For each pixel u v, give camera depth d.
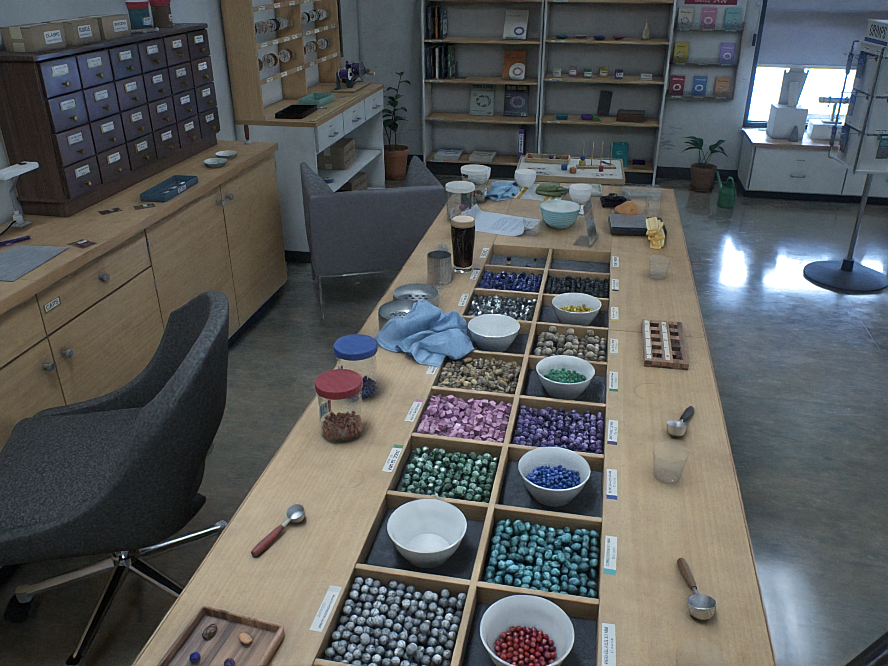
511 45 6.426
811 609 2.315
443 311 2.134
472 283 2.311
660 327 1.999
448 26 6.461
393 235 3.921
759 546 2.562
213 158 3.622
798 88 5.931
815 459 2.996
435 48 6.472
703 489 1.429
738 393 3.444
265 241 4.004
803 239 5.258
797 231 5.407
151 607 2.334
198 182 3.328
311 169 4.260
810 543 2.573
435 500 1.367
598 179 4.813
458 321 2.023
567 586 1.236
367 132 5.909
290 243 4.849
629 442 1.566
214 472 2.939
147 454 1.785
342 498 1.410
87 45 2.889
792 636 2.224
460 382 1.814
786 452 3.039
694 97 6.237
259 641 1.111
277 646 1.104
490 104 6.625
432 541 1.353
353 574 1.253
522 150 6.539
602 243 2.619
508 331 2.044
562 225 2.729
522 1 6.255
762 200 6.072
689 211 5.822
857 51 5.966
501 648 1.133
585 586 1.244
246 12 4.252
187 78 3.586
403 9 6.483
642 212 2.925
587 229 2.568
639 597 1.192
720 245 5.156
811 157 5.853
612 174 4.903
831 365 3.671
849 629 2.245
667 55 5.956
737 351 3.802
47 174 2.822
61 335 2.504
